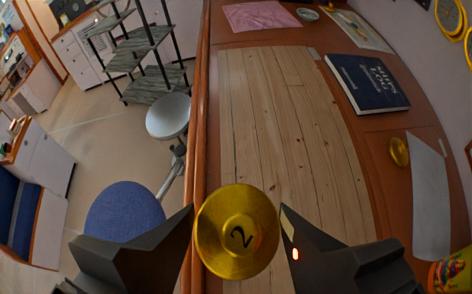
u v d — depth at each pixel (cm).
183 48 177.5
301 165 28.1
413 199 18.6
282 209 10.7
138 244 7.2
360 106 29.3
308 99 34.5
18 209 86.2
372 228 19.8
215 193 12.7
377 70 33.8
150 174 130.8
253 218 9.8
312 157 28.3
